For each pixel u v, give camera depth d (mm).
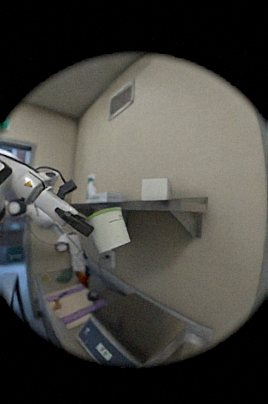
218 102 524
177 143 677
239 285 460
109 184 1125
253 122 431
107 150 1168
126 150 976
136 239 873
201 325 546
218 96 521
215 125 540
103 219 369
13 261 2812
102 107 1286
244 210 466
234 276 476
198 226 588
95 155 1331
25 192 323
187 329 571
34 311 1418
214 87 528
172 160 698
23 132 1351
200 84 577
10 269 2563
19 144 1334
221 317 490
